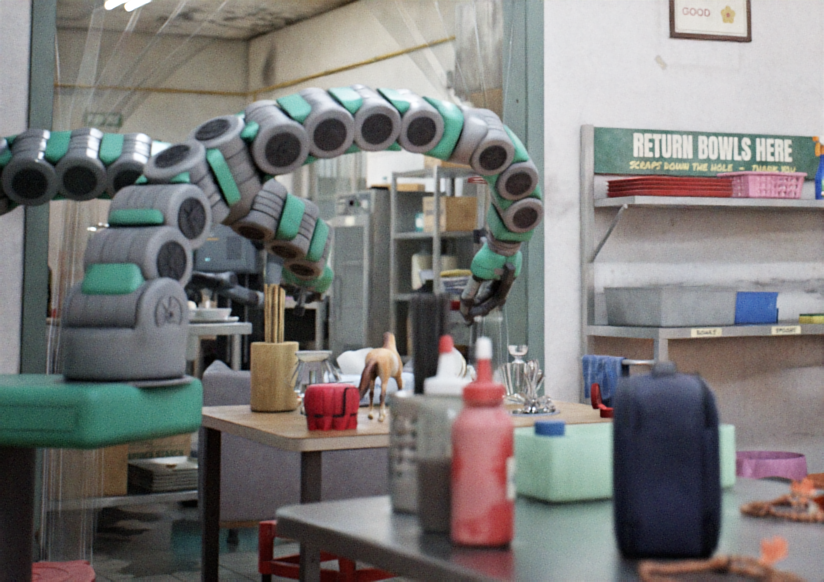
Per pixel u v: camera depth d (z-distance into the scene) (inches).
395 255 395.09
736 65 229.77
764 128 231.19
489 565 60.84
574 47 216.72
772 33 233.50
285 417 123.58
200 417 94.52
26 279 178.32
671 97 223.74
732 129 228.38
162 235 92.57
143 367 90.04
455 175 389.75
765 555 59.94
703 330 200.55
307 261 113.30
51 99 181.47
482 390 65.41
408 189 407.62
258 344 129.06
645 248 219.34
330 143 100.67
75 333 90.64
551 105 214.13
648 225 219.92
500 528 64.74
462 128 105.54
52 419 86.39
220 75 538.83
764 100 231.66
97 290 91.81
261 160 98.84
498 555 62.98
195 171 96.31
